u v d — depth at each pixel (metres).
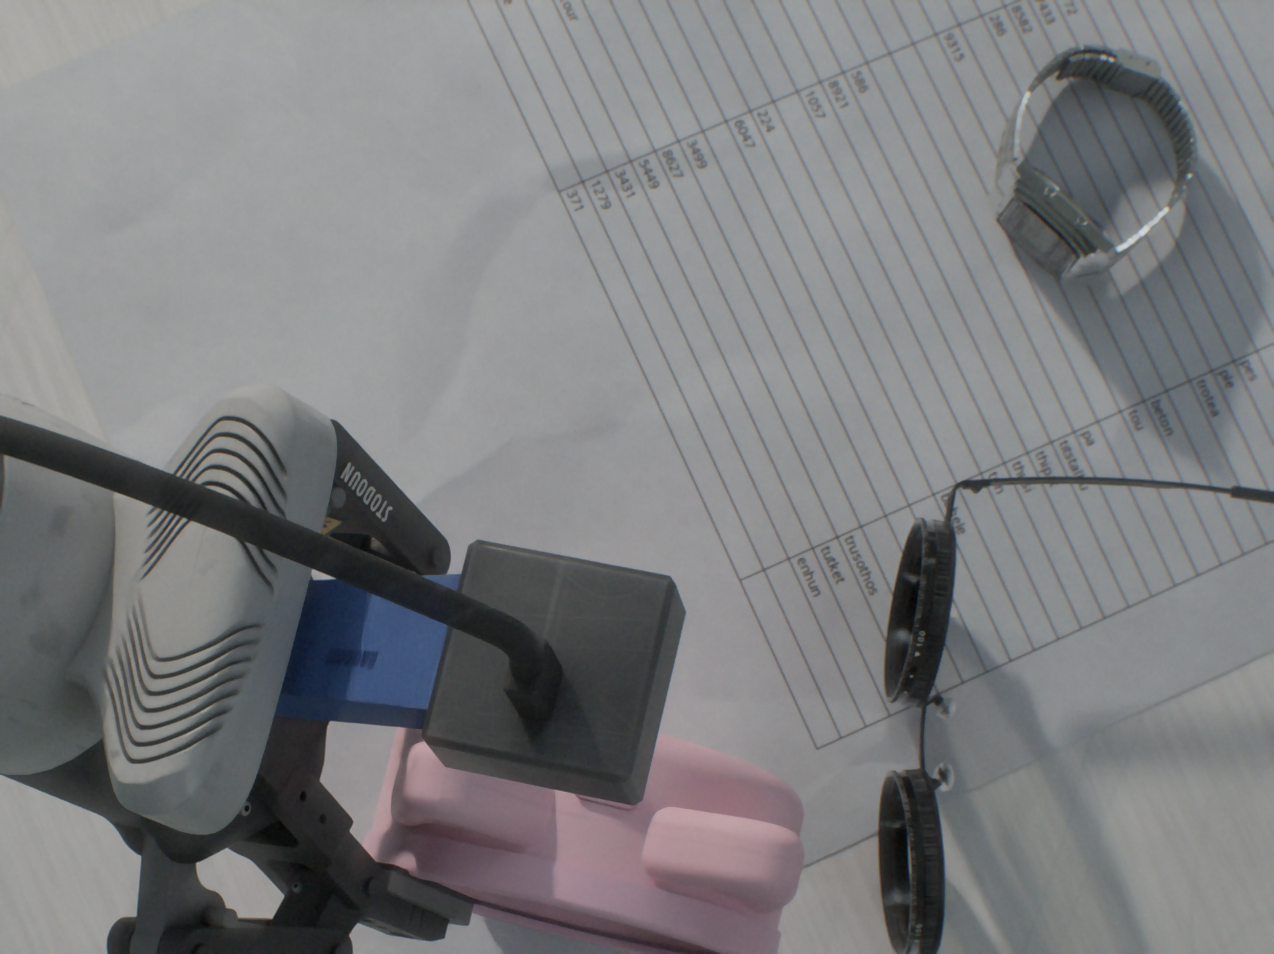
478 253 0.840
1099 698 0.826
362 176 0.843
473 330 0.838
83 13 0.848
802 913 0.819
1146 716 0.826
